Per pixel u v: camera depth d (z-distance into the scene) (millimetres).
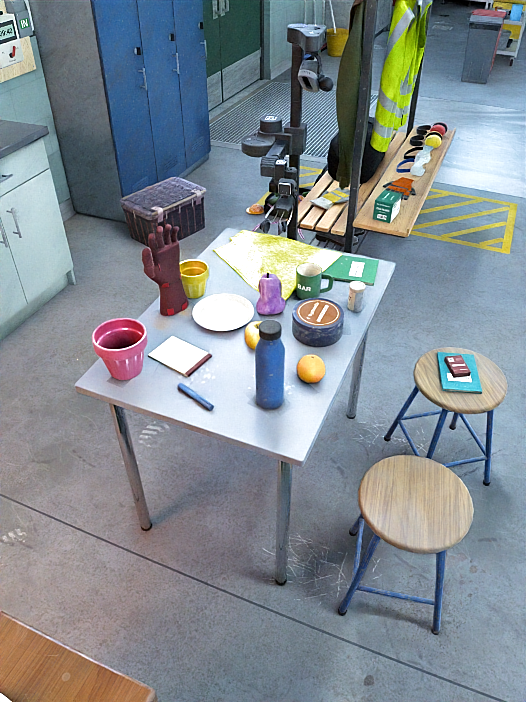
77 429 2399
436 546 1476
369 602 1828
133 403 1486
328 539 2004
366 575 1899
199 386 1534
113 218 3777
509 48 7033
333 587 1868
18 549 1971
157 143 3820
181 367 1579
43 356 2757
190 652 1709
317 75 1874
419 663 1679
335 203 3018
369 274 1926
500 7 7041
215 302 1819
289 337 1691
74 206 3852
